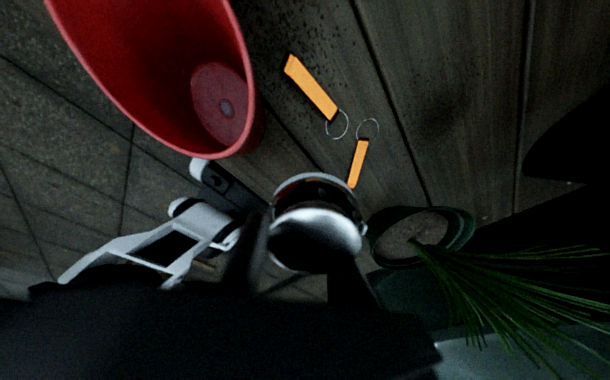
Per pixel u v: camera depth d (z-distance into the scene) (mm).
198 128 154
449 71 133
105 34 89
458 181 204
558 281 284
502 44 122
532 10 111
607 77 134
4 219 1034
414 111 152
